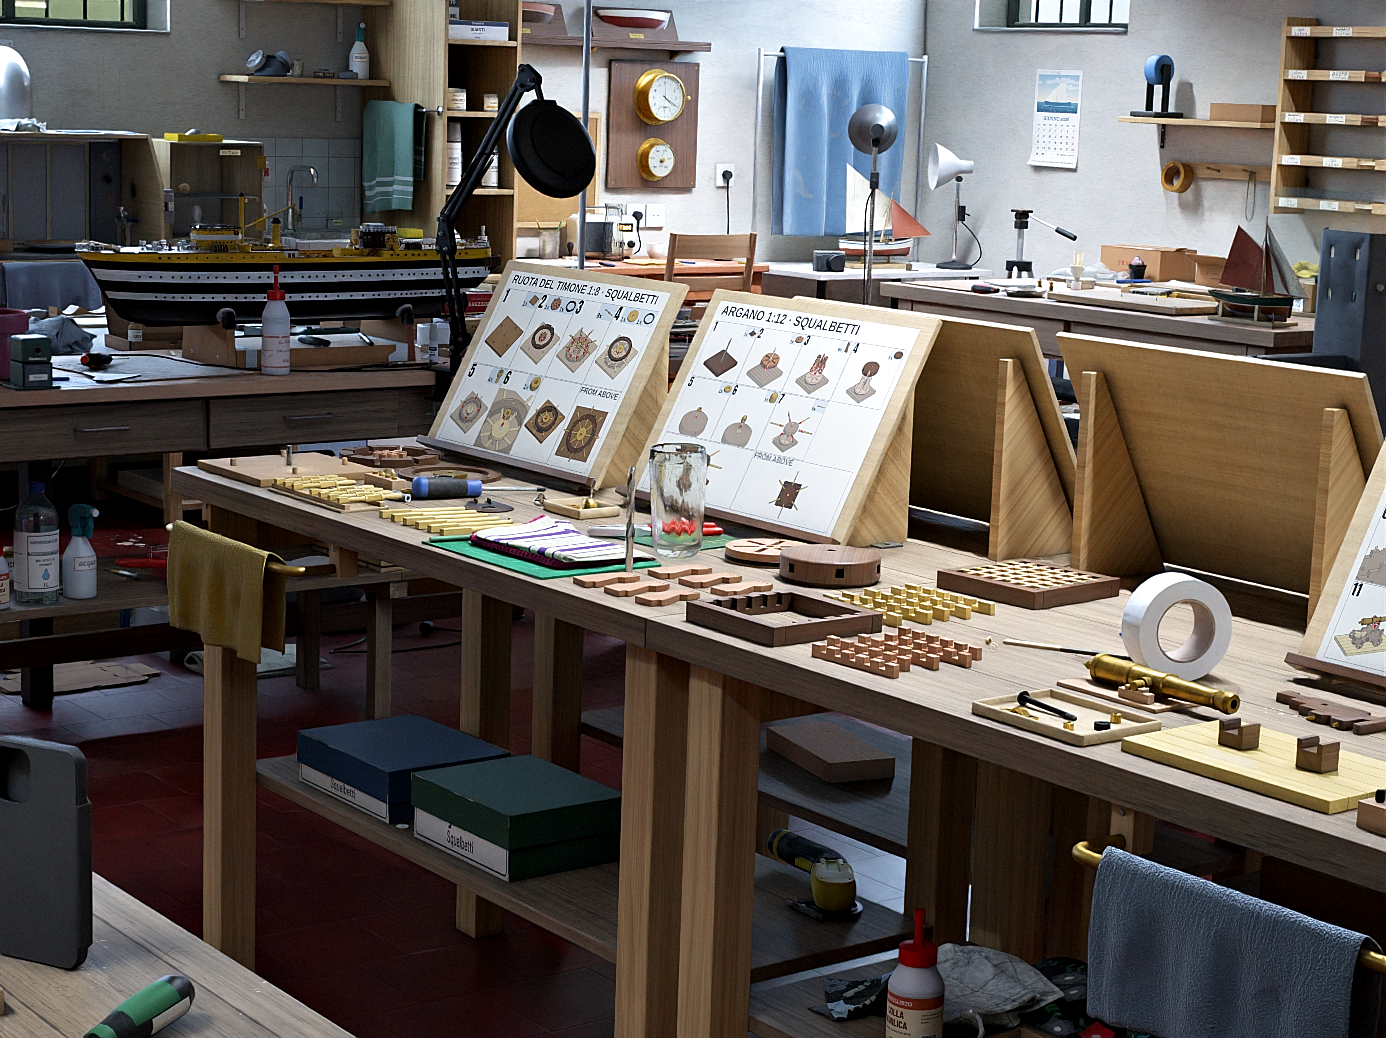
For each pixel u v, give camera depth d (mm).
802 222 9589
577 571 3086
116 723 5426
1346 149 8450
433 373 5283
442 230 5244
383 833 3564
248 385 5027
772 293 9764
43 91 7878
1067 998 2933
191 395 4956
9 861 1694
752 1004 2952
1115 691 2554
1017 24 9856
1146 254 8836
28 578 4950
